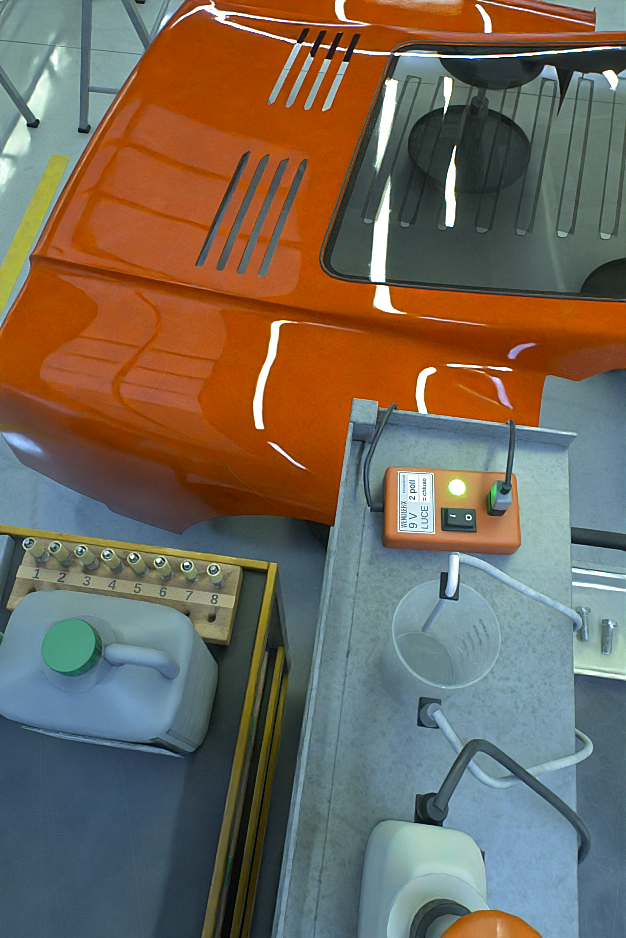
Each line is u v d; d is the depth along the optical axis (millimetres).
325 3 2084
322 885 466
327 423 1417
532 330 1407
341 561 568
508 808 488
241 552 1866
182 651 677
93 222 1635
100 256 1599
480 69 2041
